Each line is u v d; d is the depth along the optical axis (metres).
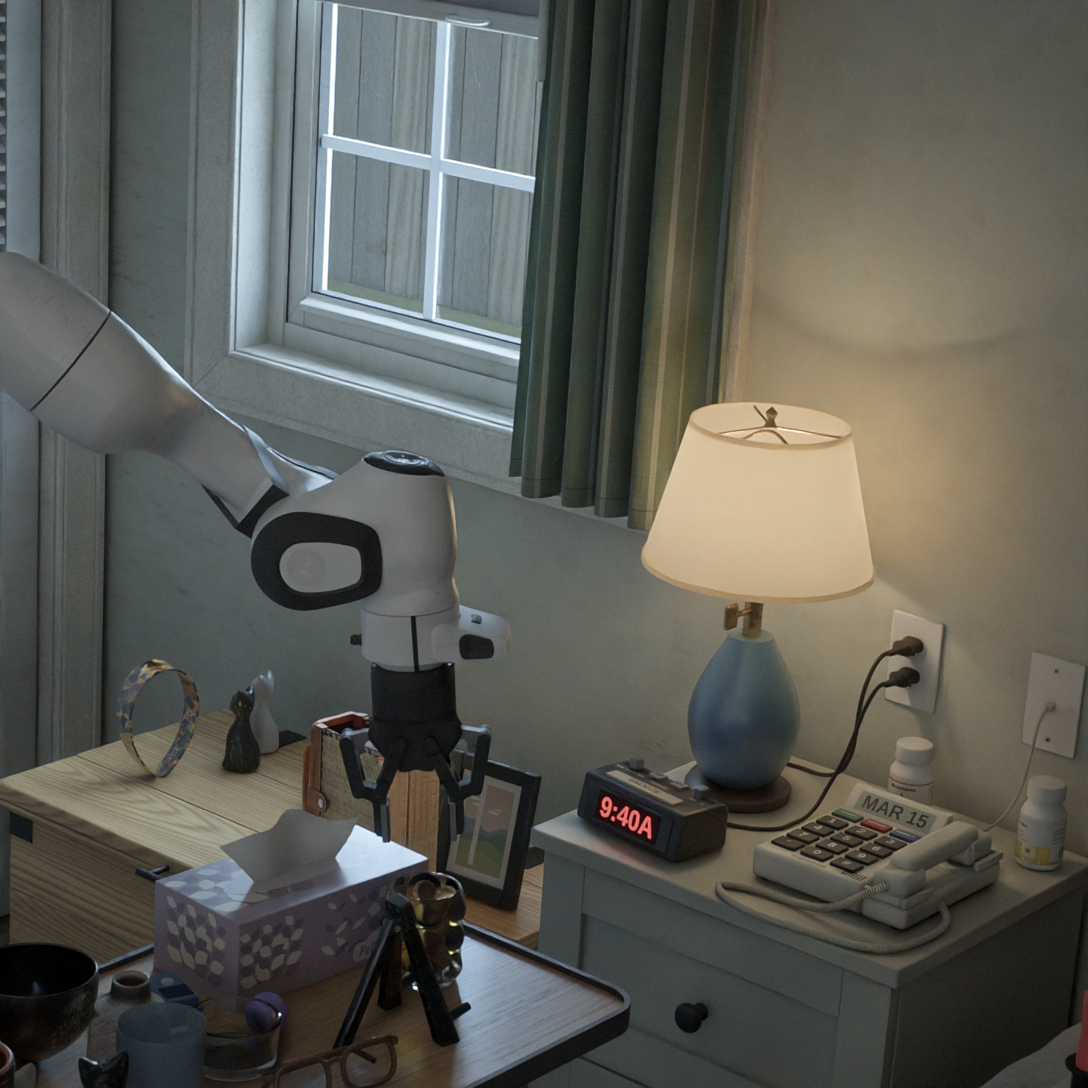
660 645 3.556
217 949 2.452
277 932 2.461
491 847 3.382
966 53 3.105
